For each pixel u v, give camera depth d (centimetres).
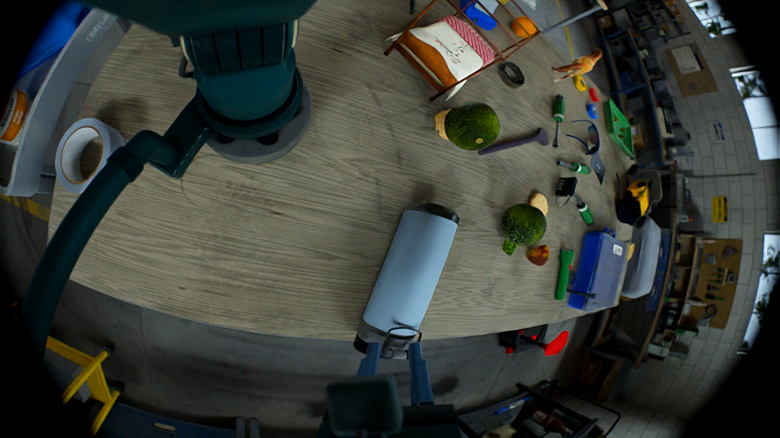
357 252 36.7
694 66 163.0
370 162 37.7
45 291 5.4
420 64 37.7
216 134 25.2
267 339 100.2
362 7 37.4
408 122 40.4
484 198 46.5
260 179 31.6
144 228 24.7
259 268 31.2
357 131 37.0
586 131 67.3
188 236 27.4
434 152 42.2
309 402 104.9
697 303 140.8
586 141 66.7
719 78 127.3
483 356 153.5
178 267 26.6
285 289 32.4
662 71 205.9
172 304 25.7
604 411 154.3
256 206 31.3
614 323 237.1
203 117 20.3
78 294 59.7
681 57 180.8
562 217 58.2
